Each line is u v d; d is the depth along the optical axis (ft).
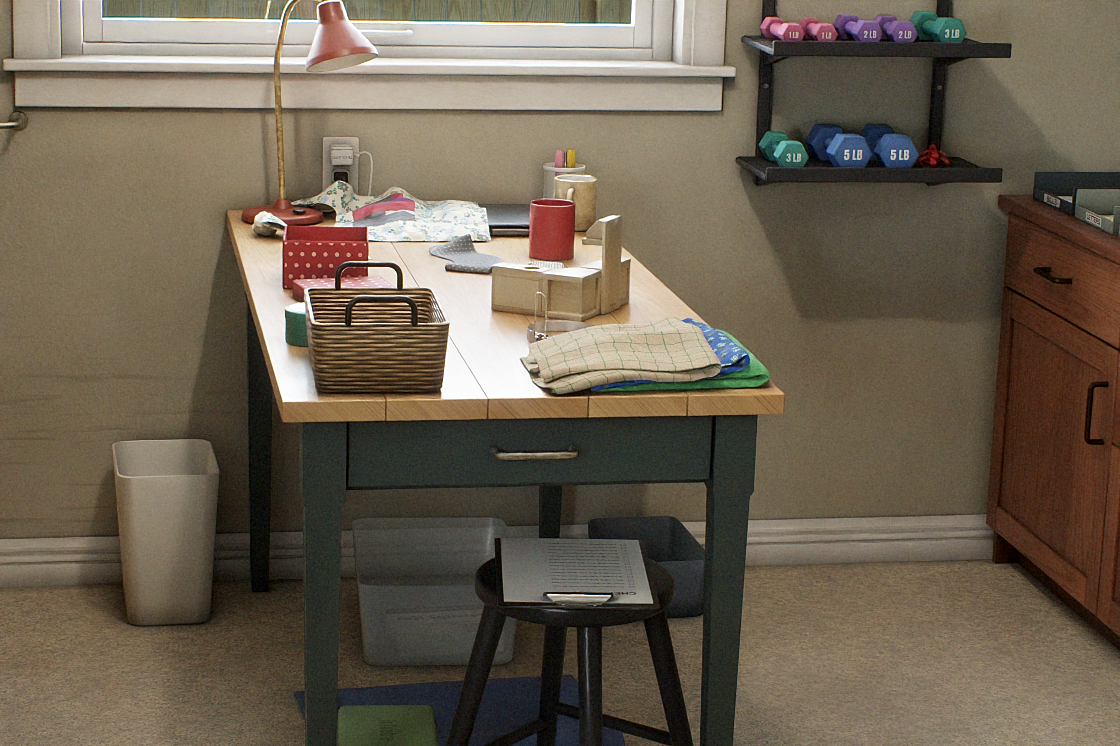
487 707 13.943
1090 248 14.934
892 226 16.396
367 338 10.900
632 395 11.106
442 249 14.260
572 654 14.919
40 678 14.254
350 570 16.227
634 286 13.543
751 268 16.287
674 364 11.232
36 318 15.507
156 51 15.493
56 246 15.423
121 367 15.679
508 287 12.741
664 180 16.036
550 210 14.134
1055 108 16.407
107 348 15.634
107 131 15.312
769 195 16.190
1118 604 14.729
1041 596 16.280
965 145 16.354
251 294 13.038
